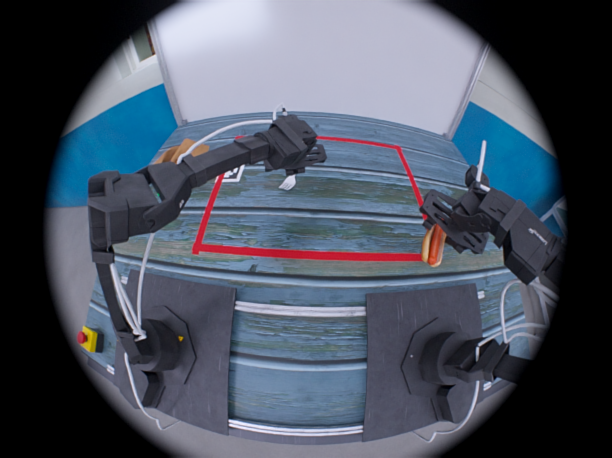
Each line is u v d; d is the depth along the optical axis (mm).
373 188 642
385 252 521
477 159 1030
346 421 294
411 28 441
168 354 293
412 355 345
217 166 228
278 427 273
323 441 265
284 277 483
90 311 359
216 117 925
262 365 370
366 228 560
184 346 345
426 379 295
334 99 854
